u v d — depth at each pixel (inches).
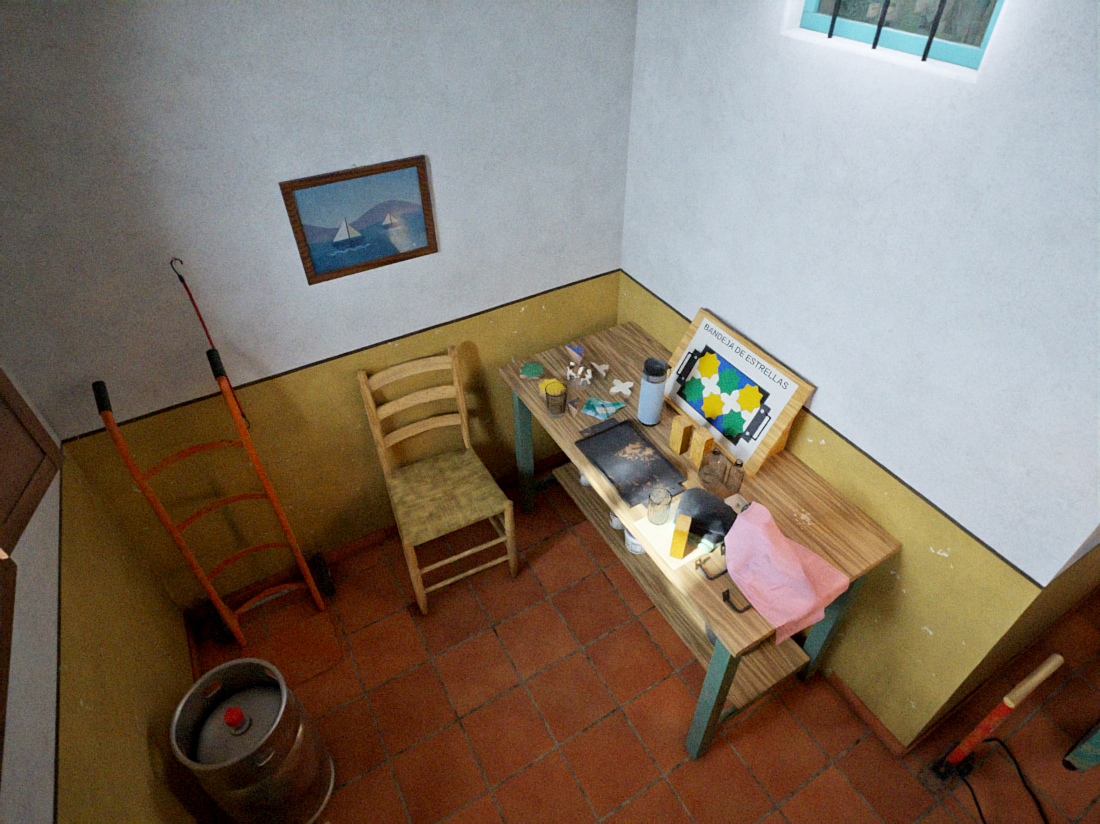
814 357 74.12
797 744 85.62
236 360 79.09
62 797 46.74
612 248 101.00
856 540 72.13
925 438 64.65
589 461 81.50
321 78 66.61
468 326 94.84
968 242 54.52
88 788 50.79
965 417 60.08
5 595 49.39
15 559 53.10
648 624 98.96
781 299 75.63
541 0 73.79
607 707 89.33
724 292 84.04
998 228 52.07
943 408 61.77
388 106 71.64
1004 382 55.79
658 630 98.19
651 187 90.16
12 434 51.19
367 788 81.55
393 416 97.09
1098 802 80.38
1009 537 60.22
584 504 108.99
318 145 70.12
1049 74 45.68
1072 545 55.35
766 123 69.00
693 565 69.58
